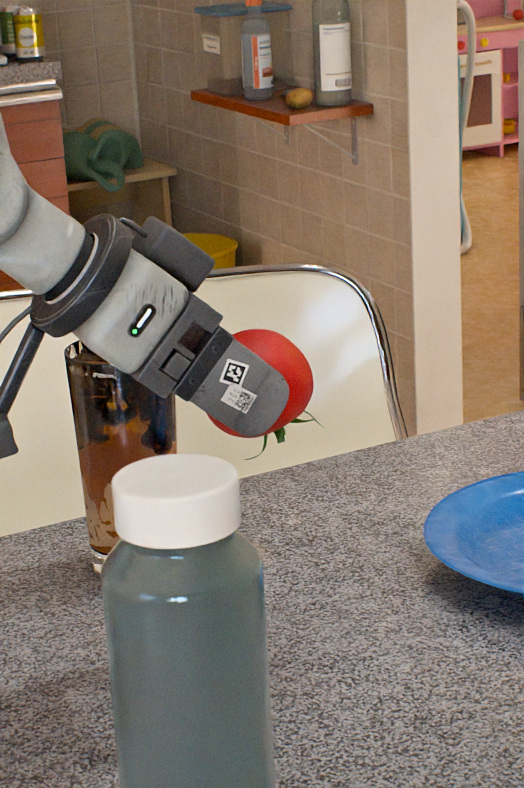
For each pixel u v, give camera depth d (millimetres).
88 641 1031
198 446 1694
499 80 6765
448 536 1103
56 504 1662
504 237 5625
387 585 1082
